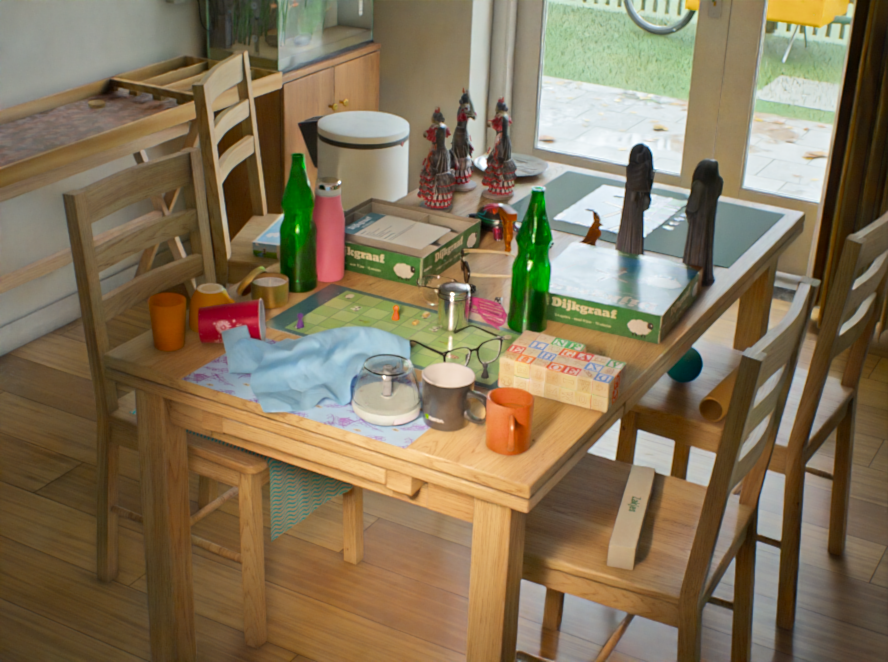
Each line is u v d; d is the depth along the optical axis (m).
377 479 2.444
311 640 3.106
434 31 5.275
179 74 4.576
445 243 3.081
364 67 5.151
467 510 2.428
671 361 2.821
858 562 3.466
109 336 4.501
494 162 3.503
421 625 3.170
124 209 4.711
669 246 3.294
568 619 3.211
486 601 2.453
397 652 3.078
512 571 2.434
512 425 2.306
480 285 3.043
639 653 3.105
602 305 2.818
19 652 3.029
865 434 4.079
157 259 4.911
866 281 2.979
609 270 2.977
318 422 2.458
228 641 3.092
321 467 2.561
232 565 3.359
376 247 3.159
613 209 3.511
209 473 2.980
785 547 3.134
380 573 3.351
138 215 4.782
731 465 2.378
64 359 4.338
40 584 3.259
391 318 2.861
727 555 2.657
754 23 4.892
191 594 2.925
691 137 5.156
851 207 4.550
